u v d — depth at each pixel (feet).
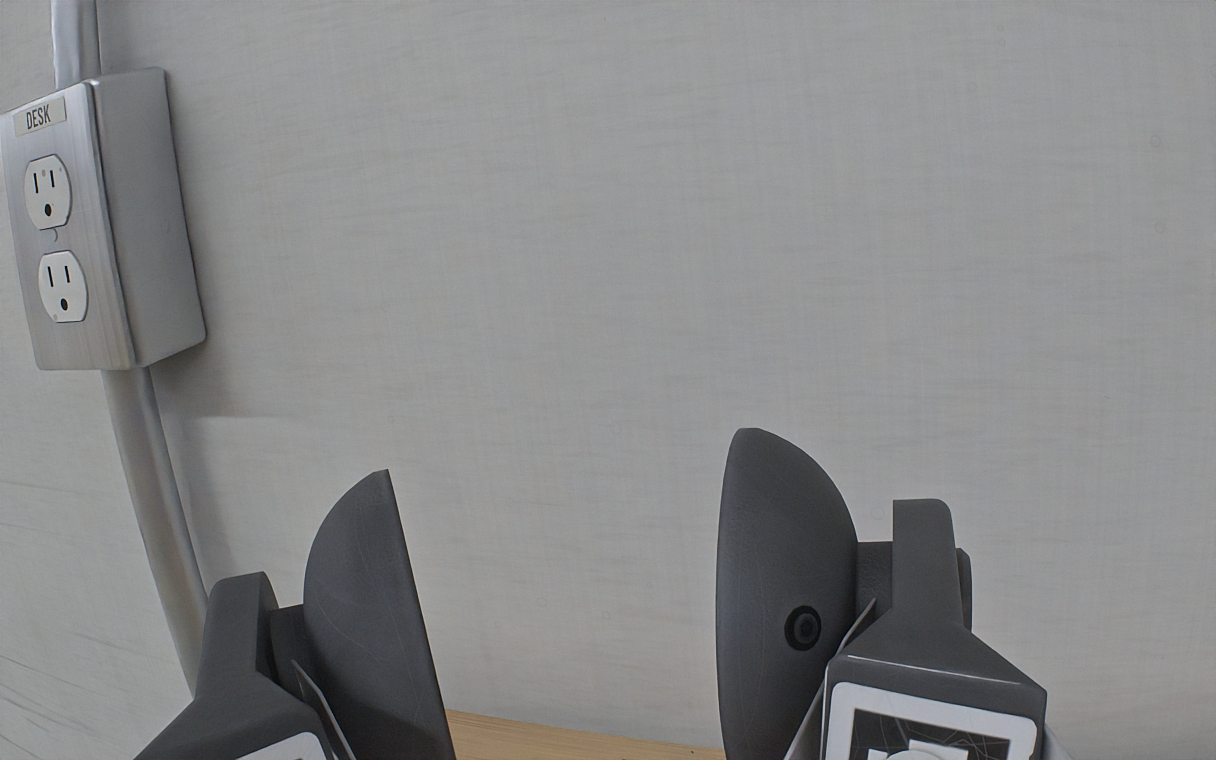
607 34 1.051
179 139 1.310
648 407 1.163
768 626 0.325
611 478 1.208
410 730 0.327
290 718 0.279
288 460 1.396
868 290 1.030
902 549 0.332
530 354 1.200
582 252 1.137
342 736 0.308
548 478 1.241
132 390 1.355
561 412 1.207
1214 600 0.971
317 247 1.271
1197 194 0.870
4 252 1.537
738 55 1.008
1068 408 0.984
